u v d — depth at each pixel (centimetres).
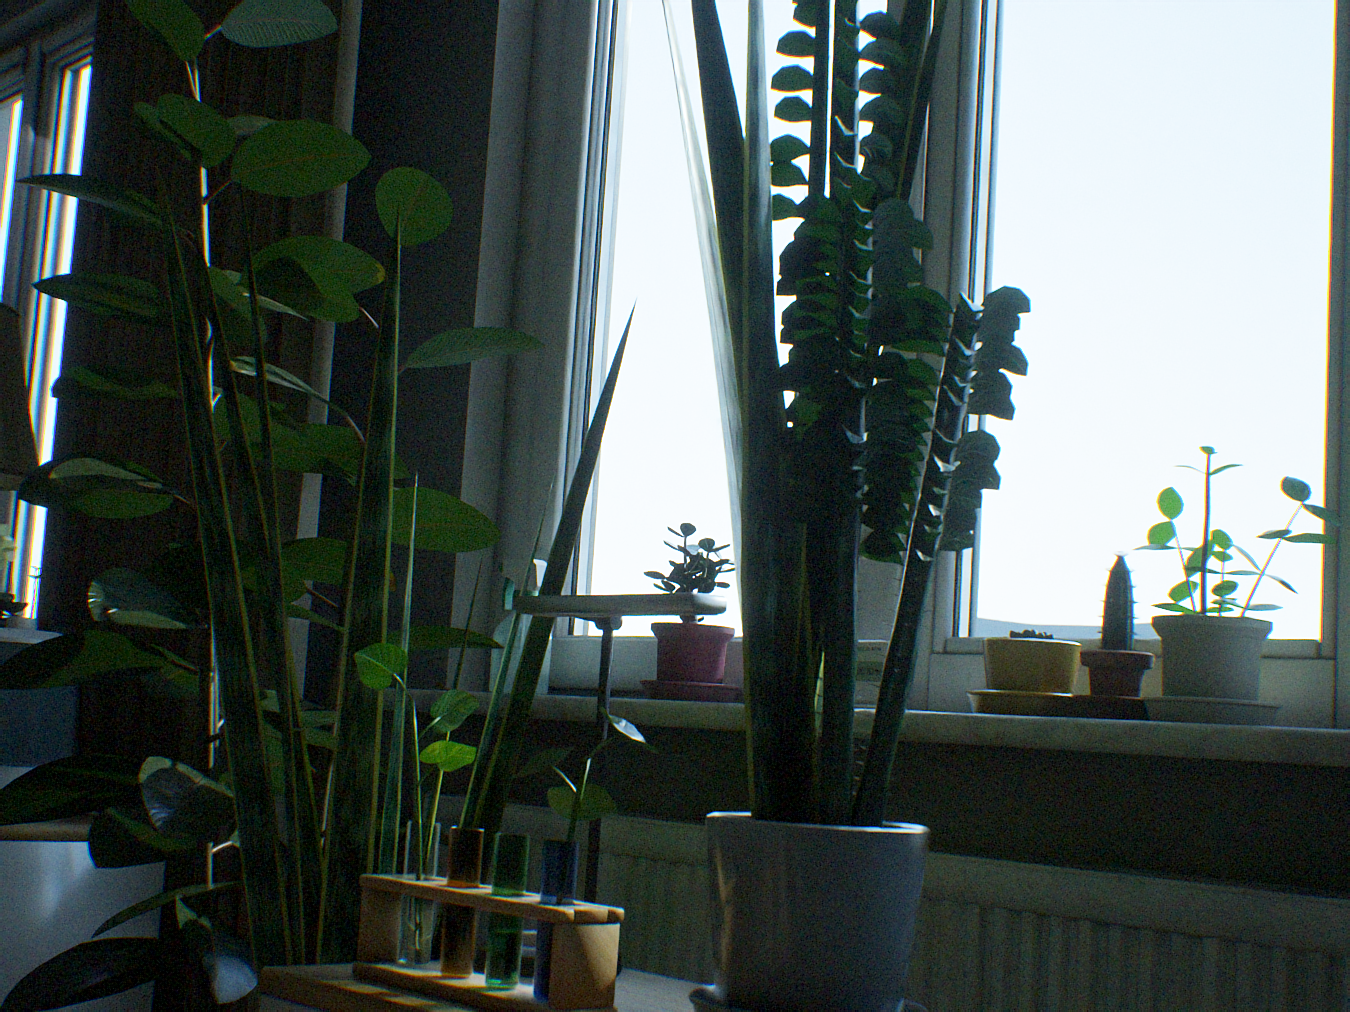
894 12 235.4
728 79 162.7
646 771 245.1
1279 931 161.2
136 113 234.2
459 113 298.2
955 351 153.0
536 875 238.1
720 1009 144.5
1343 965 156.9
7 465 324.8
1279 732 162.9
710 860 150.4
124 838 230.3
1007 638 190.8
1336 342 186.5
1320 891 167.9
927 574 152.8
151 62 316.2
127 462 220.3
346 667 180.1
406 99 310.7
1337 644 182.2
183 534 282.1
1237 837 180.2
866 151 161.8
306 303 223.9
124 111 318.8
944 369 154.4
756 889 145.1
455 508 203.9
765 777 152.1
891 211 151.9
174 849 230.9
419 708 261.1
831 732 148.2
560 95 286.6
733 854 146.8
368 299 311.7
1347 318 185.7
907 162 167.3
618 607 170.8
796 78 163.6
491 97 292.0
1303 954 160.0
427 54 307.6
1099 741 176.5
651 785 244.0
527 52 296.9
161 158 304.1
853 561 148.7
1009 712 188.8
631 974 181.5
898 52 164.1
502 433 290.2
